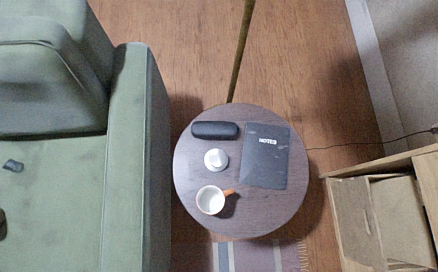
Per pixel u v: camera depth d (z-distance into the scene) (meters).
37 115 0.720
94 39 0.652
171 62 1.455
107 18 1.545
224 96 1.393
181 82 1.417
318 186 1.251
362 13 1.430
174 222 1.199
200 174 0.769
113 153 0.686
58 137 0.876
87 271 0.755
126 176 0.667
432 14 1.005
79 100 0.681
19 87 0.594
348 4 1.556
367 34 1.394
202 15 1.554
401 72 1.187
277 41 1.500
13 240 0.777
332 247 1.168
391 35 1.237
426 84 1.055
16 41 0.513
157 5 1.575
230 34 1.513
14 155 0.850
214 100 1.385
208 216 0.733
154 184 0.750
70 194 0.814
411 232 0.865
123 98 0.733
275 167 0.764
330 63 1.457
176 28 1.525
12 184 0.822
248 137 0.791
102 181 0.832
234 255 1.153
